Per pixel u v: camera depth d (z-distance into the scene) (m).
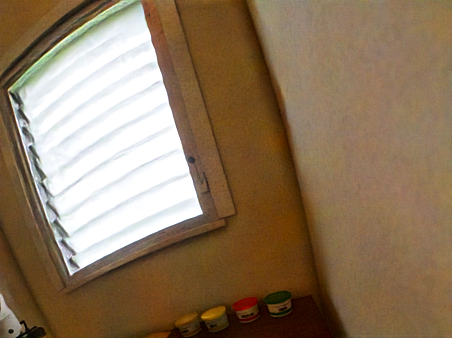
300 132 0.340
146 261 0.655
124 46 0.300
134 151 0.487
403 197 0.136
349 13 0.072
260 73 0.381
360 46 0.086
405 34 0.053
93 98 0.374
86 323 0.765
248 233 0.623
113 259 0.647
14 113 0.328
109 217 0.626
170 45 0.308
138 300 0.723
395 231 0.165
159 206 0.583
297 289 0.713
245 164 0.521
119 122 0.474
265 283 0.703
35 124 0.372
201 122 0.444
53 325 0.766
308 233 0.623
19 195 0.470
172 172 0.533
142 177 0.575
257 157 0.511
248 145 0.493
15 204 0.491
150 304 0.732
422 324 0.161
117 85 0.367
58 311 0.733
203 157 0.497
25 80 0.295
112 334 0.793
